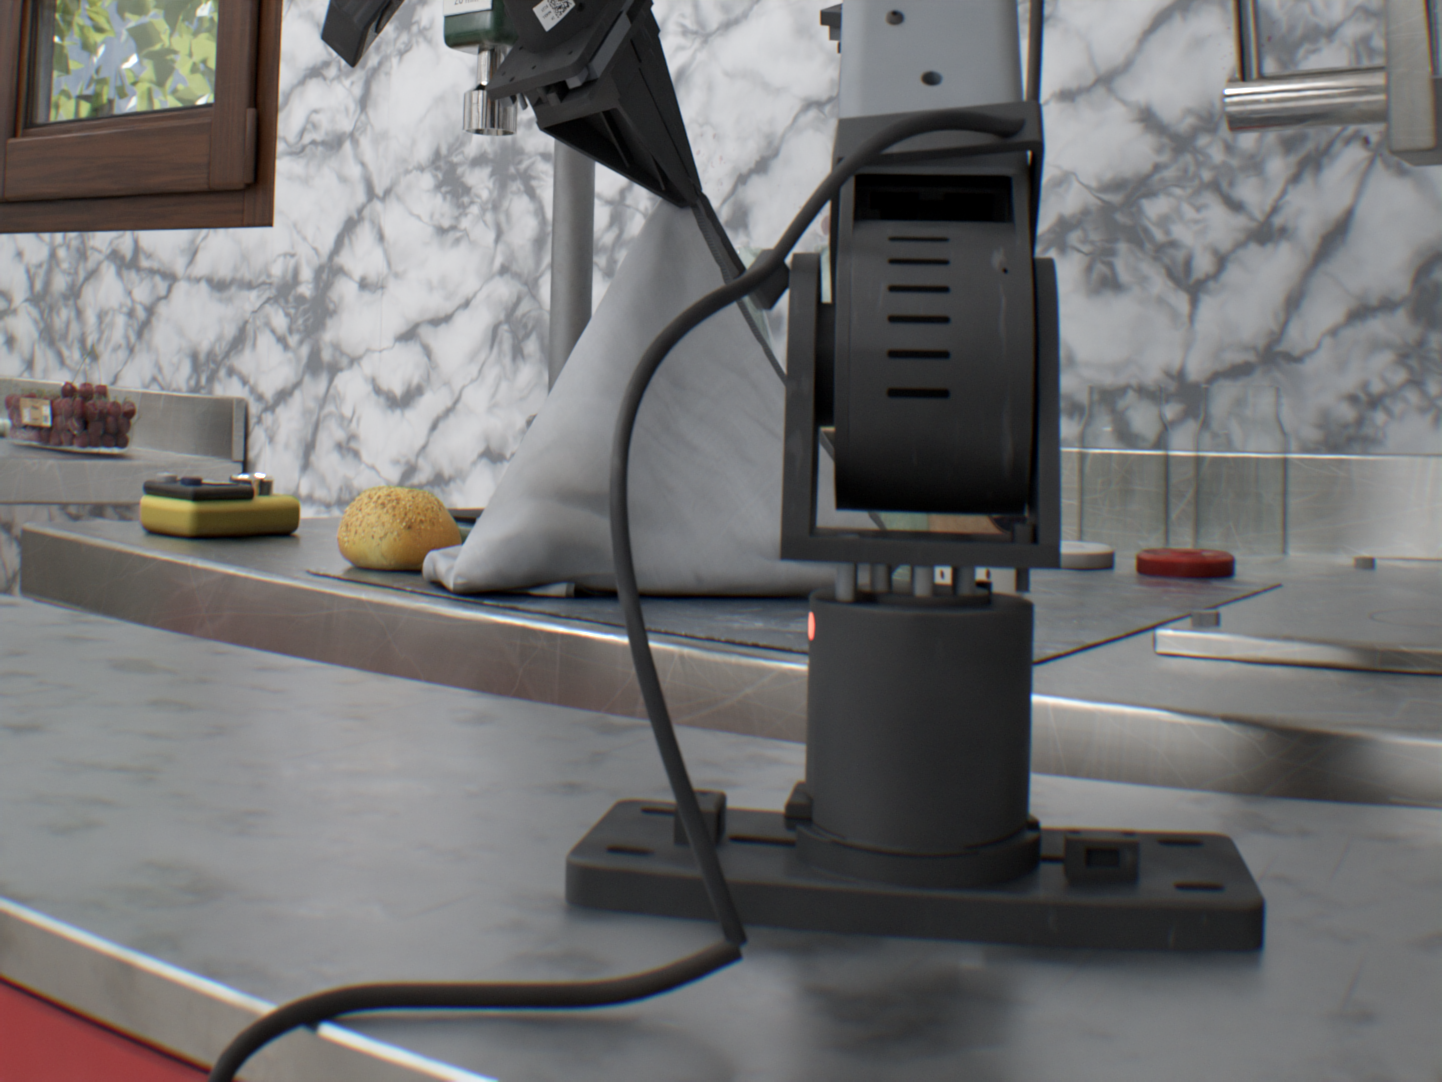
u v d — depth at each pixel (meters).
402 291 1.915
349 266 1.977
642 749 0.651
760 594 0.934
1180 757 0.615
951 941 0.420
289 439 2.017
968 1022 0.362
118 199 2.291
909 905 0.425
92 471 1.884
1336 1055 0.329
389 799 0.552
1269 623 0.758
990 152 0.493
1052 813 0.554
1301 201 1.277
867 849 0.432
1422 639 0.690
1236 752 0.601
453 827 0.522
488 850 0.498
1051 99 1.428
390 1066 0.338
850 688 0.445
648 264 0.982
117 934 0.395
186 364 2.161
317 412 1.989
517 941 0.415
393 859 0.482
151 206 2.239
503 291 1.816
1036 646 0.771
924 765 0.433
